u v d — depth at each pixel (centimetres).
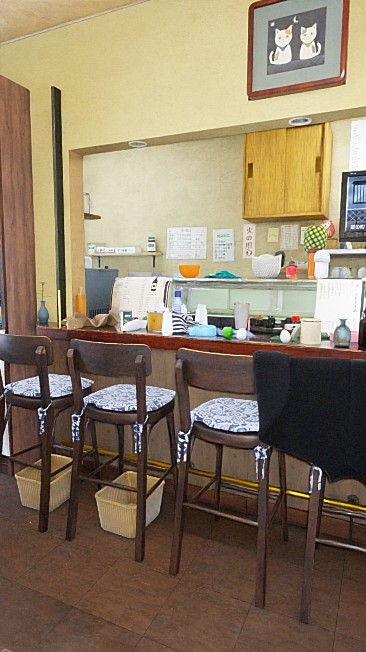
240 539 200.8
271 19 191.2
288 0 187.4
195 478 233.8
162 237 413.0
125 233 430.2
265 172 333.3
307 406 145.8
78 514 220.8
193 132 216.5
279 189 330.1
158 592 167.0
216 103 208.6
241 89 202.8
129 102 228.7
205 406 189.2
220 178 382.3
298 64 188.4
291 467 210.1
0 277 246.9
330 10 180.8
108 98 233.9
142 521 184.6
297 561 185.7
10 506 227.9
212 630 149.4
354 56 181.2
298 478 209.2
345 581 173.7
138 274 283.7
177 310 237.6
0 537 201.1
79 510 224.5
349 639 146.1
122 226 430.8
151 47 220.1
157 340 210.3
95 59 234.8
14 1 221.3
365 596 165.7
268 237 369.3
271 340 196.2
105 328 235.2
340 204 316.7
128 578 174.6
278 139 326.6
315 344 185.7
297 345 182.7
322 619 154.5
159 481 203.3
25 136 255.0
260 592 159.4
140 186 417.4
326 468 144.7
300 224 356.7
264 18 192.5
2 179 241.5
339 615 156.3
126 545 195.8
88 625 151.1
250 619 154.2
